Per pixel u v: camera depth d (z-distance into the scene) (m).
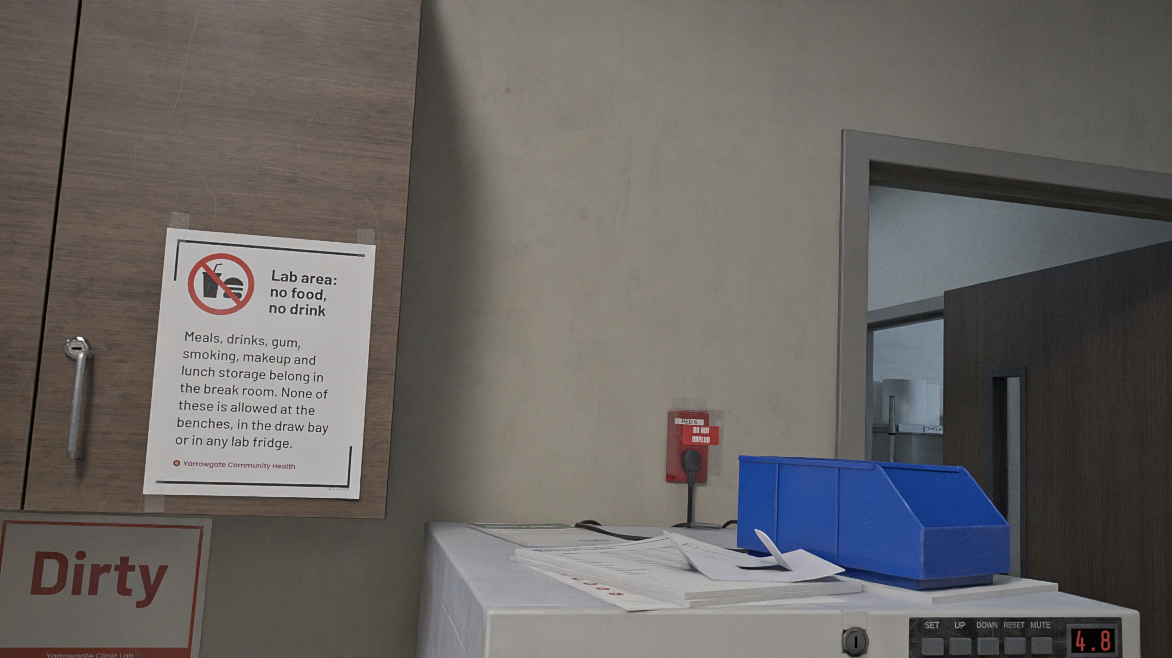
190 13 1.020
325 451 1.009
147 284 0.983
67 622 1.287
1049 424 2.471
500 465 1.456
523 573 0.892
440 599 1.048
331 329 1.023
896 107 1.696
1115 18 1.839
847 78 1.677
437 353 1.449
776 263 1.606
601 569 0.864
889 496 0.877
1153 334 2.168
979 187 1.769
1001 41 1.767
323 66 1.050
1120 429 2.241
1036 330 2.545
